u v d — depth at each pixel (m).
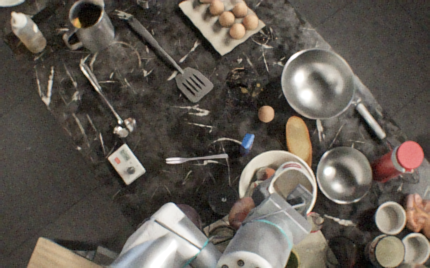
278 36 1.406
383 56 2.417
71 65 1.381
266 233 0.772
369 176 1.253
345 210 1.287
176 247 0.768
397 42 2.437
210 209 1.286
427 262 1.251
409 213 1.247
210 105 1.354
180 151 1.323
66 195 2.236
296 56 1.301
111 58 1.387
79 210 2.220
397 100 2.360
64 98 1.357
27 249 2.172
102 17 1.266
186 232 0.784
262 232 0.772
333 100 1.342
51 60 1.385
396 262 1.158
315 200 1.293
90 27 1.248
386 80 2.385
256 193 0.946
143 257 0.739
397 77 2.390
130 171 1.274
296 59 1.317
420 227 1.243
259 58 1.389
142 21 1.415
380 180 1.283
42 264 1.389
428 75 2.395
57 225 2.202
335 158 1.301
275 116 1.348
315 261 1.253
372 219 1.276
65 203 2.227
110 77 1.373
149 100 1.357
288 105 1.356
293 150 1.305
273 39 1.404
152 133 1.334
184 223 0.793
